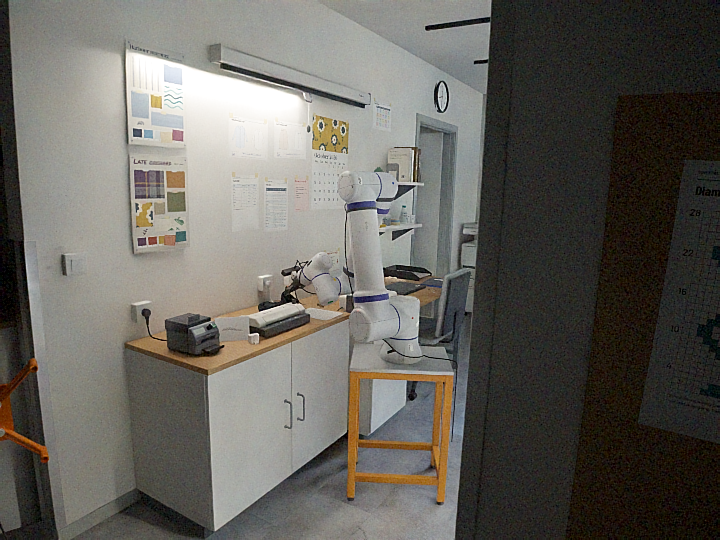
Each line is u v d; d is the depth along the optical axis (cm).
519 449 63.8
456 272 334.1
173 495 204.7
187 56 218.6
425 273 401.3
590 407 57.2
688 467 52.4
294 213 298.2
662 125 49.6
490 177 60.6
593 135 54.2
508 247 61.0
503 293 62.1
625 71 51.6
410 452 271.5
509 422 64.0
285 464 230.2
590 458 58.0
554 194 57.3
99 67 184.6
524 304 60.9
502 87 58.3
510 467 64.7
